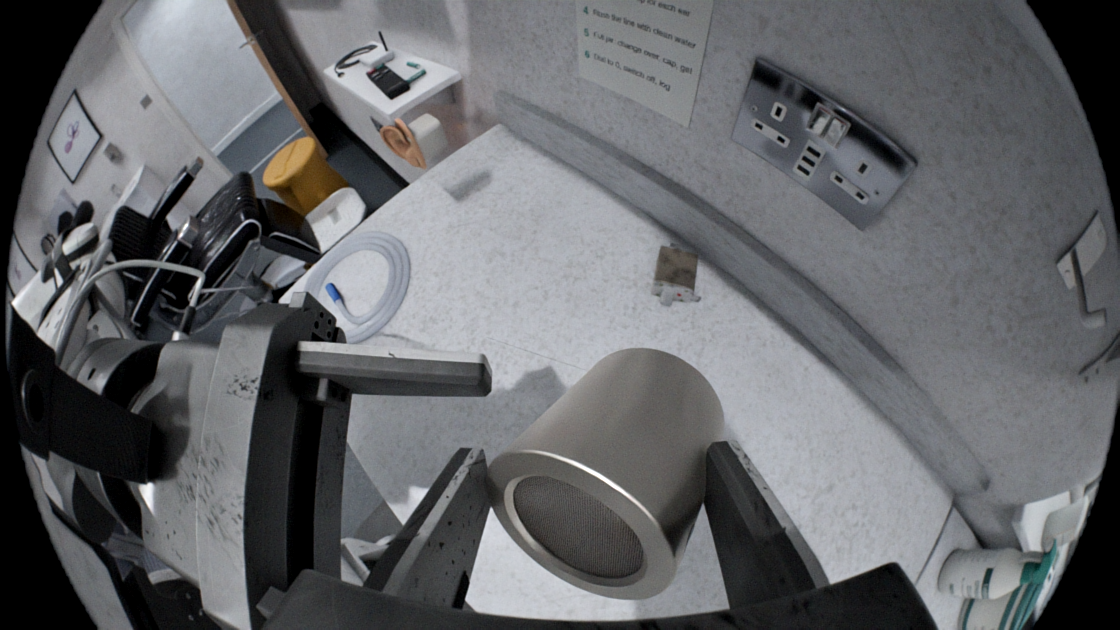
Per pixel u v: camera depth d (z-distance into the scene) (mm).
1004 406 168
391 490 327
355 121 1627
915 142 155
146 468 56
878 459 297
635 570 82
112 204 1107
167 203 907
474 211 469
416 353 98
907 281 227
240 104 2305
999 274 139
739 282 398
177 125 1325
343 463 117
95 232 139
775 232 326
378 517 956
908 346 260
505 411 357
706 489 92
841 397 332
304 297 100
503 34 394
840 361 336
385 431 354
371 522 949
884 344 287
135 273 675
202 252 936
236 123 2398
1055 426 98
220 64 1839
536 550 100
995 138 95
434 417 358
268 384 79
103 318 111
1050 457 102
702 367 361
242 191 1025
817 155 225
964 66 86
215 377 74
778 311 374
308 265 1551
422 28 506
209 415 69
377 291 428
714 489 85
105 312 113
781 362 356
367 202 1747
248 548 58
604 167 440
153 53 1092
